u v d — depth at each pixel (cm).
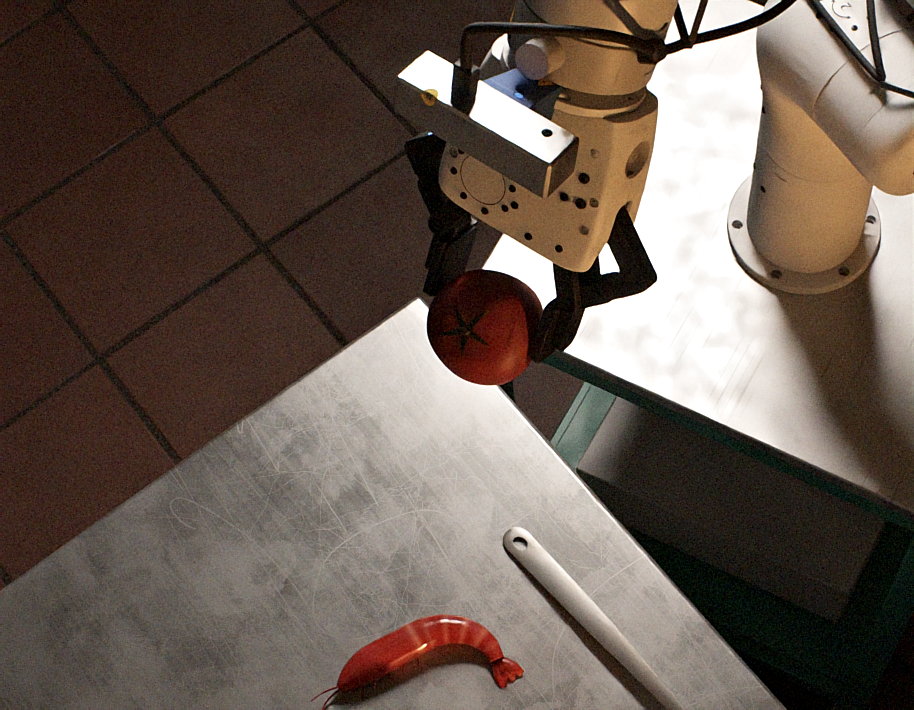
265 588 132.2
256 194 245.2
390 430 136.9
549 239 99.3
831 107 129.3
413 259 241.6
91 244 242.3
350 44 254.3
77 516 227.9
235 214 244.4
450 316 104.3
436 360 139.0
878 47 125.8
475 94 89.1
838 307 155.1
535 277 156.0
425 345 139.5
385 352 139.3
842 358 153.4
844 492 151.6
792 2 96.8
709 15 166.2
